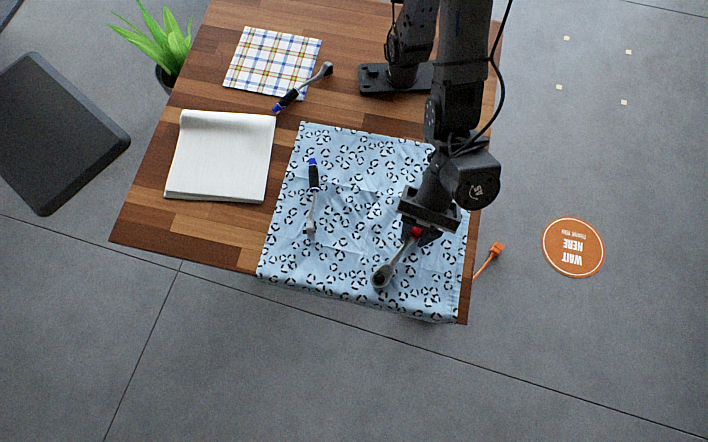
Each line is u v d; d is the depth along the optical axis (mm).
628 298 1338
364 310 1338
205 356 1297
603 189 1467
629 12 1733
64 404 1256
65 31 1742
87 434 1228
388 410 1238
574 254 1388
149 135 1567
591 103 1587
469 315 1328
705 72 1627
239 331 1321
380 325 1321
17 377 1284
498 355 1286
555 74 1634
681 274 1362
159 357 1298
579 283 1357
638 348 1287
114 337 1320
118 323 1335
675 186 1467
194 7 1776
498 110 371
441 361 1282
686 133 1537
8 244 1430
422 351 1293
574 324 1314
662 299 1336
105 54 1699
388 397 1250
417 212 535
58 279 1386
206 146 706
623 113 1570
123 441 1220
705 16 1720
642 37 1689
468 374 1269
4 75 1647
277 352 1298
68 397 1263
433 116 453
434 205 527
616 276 1363
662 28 1703
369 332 1316
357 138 711
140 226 664
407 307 611
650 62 1647
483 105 731
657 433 1207
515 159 1512
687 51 1662
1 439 1227
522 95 1603
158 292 1367
